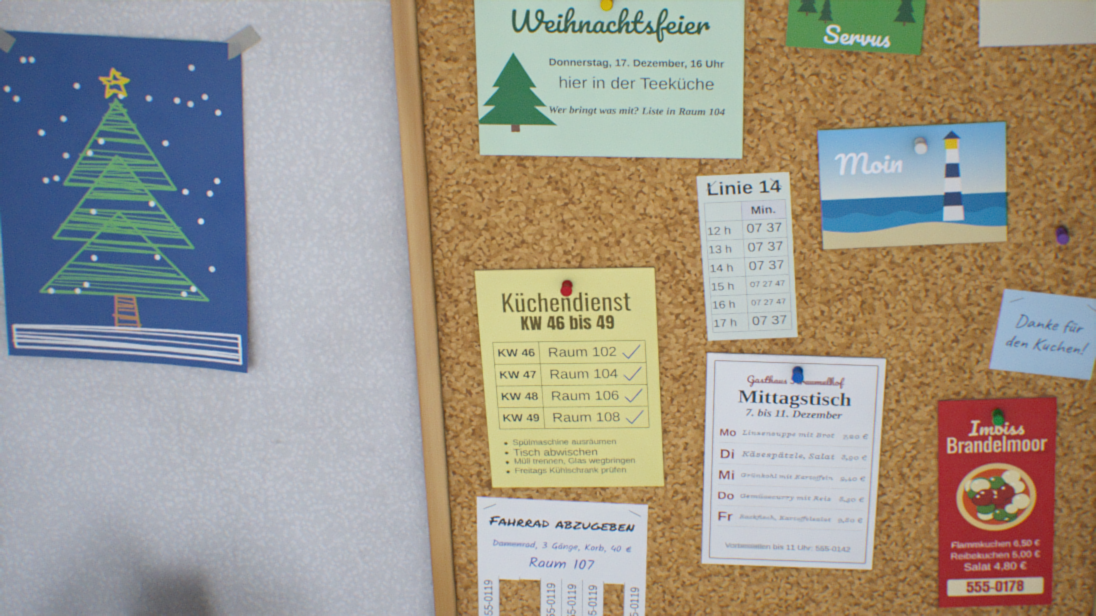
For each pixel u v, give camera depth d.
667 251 1.979
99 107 1.971
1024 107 1.895
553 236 1.981
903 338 1.999
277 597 2.184
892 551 2.096
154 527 2.160
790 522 2.088
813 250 1.968
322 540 2.151
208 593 2.188
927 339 1.997
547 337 2.023
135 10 1.930
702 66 1.900
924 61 1.885
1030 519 2.067
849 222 1.952
